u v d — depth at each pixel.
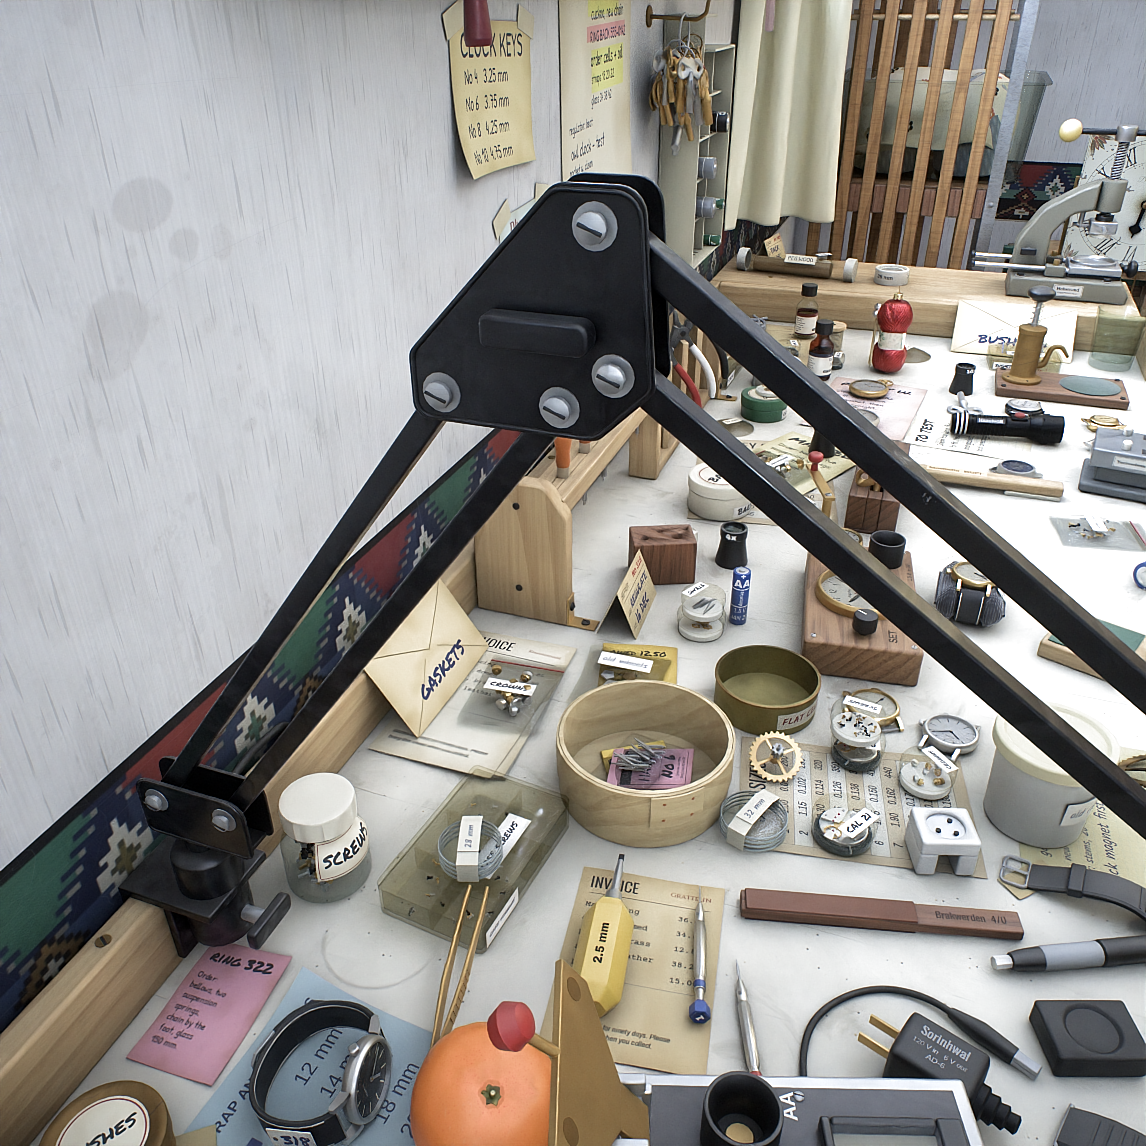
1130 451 0.995
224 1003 0.517
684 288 0.273
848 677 0.754
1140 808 0.302
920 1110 0.384
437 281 0.741
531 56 0.828
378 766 0.674
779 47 1.501
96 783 0.495
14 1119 0.441
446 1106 0.421
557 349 0.280
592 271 0.275
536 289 0.284
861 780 0.658
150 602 0.509
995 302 1.432
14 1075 0.436
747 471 0.293
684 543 0.855
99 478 0.462
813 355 1.304
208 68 0.482
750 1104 0.376
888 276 1.531
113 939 0.490
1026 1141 0.453
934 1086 0.394
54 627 0.452
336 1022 0.496
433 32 0.674
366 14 0.597
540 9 0.829
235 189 0.515
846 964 0.535
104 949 0.485
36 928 0.474
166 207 0.472
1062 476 1.061
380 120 0.631
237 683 0.425
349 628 0.707
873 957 0.539
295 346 0.588
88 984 0.471
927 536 0.948
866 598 0.300
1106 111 2.106
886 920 0.549
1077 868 0.573
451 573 0.793
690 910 0.566
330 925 0.560
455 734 0.699
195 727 0.561
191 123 0.478
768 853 0.604
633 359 0.284
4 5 0.376
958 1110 0.384
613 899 0.545
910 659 0.733
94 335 0.444
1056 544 0.933
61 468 0.440
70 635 0.462
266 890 0.582
